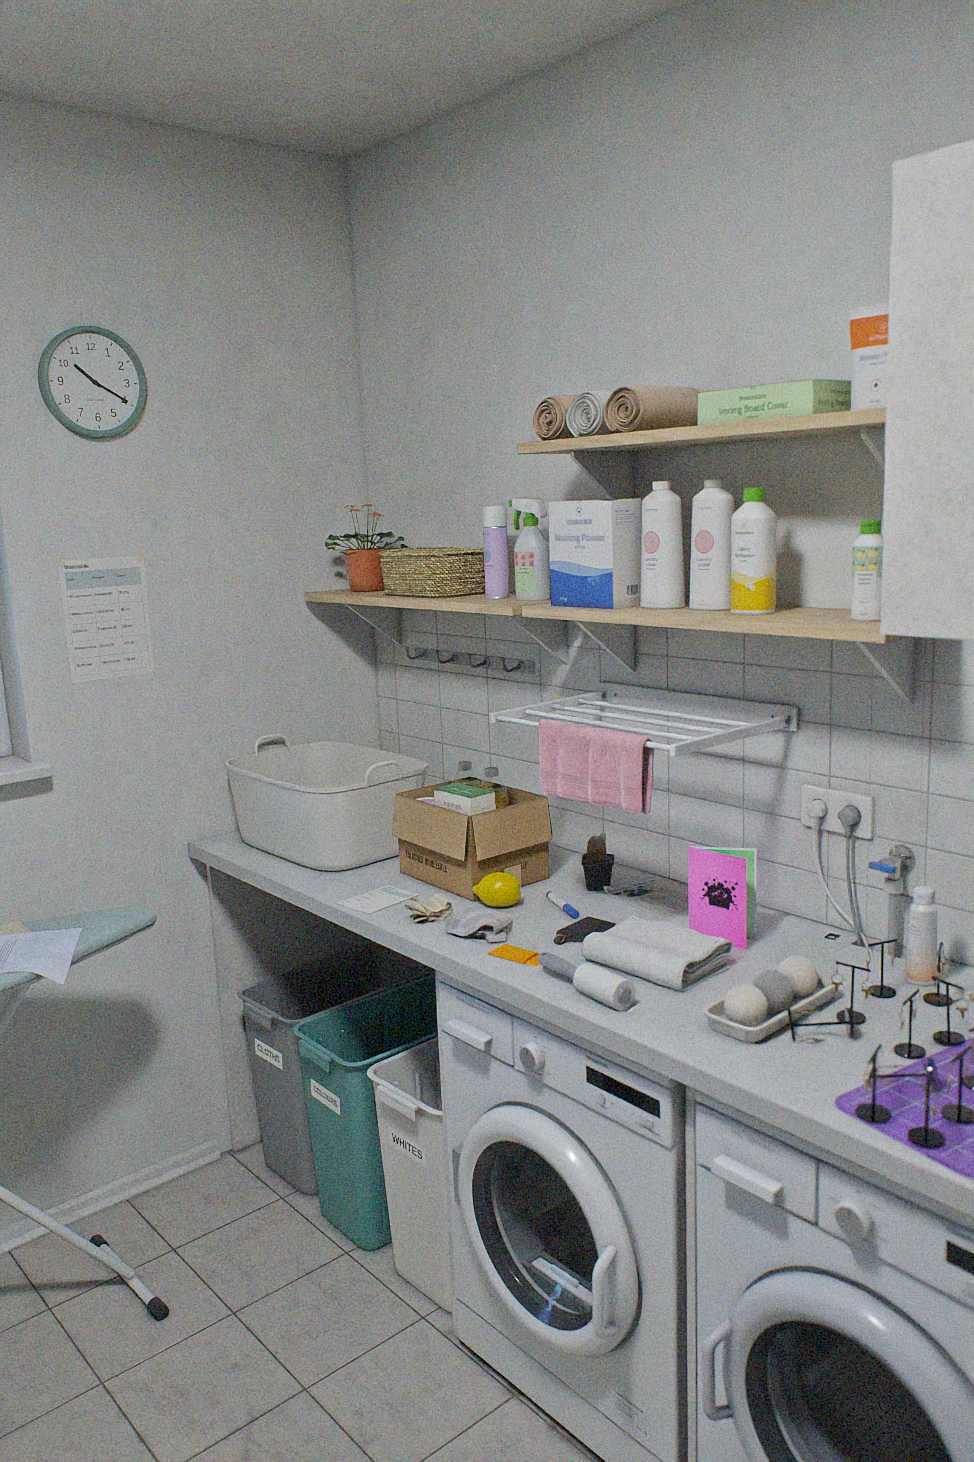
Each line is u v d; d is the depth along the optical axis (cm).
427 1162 243.3
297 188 294.5
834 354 203.5
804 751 220.7
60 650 269.6
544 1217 235.0
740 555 204.8
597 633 242.3
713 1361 169.5
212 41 224.0
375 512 296.2
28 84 242.2
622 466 241.0
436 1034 271.2
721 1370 180.2
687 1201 182.3
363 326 308.6
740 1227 172.3
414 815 255.1
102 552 273.2
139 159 267.4
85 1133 288.6
